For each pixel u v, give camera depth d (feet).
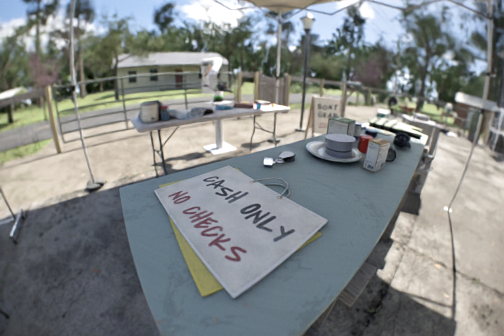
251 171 2.029
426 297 2.359
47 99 7.486
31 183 5.397
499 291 1.577
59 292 2.139
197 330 0.596
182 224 1.194
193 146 10.342
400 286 2.782
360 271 0.983
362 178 1.907
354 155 2.397
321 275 0.880
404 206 5.345
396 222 4.665
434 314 1.962
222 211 1.344
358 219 1.296
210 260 0.941
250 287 0.826
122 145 10.330
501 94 11.158
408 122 5.746
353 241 1.094
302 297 0.765
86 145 10.248
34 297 1.754
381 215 1.317
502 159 10.068
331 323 2.378
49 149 9.392
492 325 1.065
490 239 3.049
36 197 4.650
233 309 0.709
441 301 2.143
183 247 1.027
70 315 1.836
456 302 1.966
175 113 5.884
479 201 4.930
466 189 5.932
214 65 7.758
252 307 0.722
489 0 2.014
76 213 4.428
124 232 4.149
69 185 5.777
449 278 2.547
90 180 6.322
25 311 1.391
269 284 0.843
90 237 3.732
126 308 2.376
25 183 5.295
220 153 9.508
